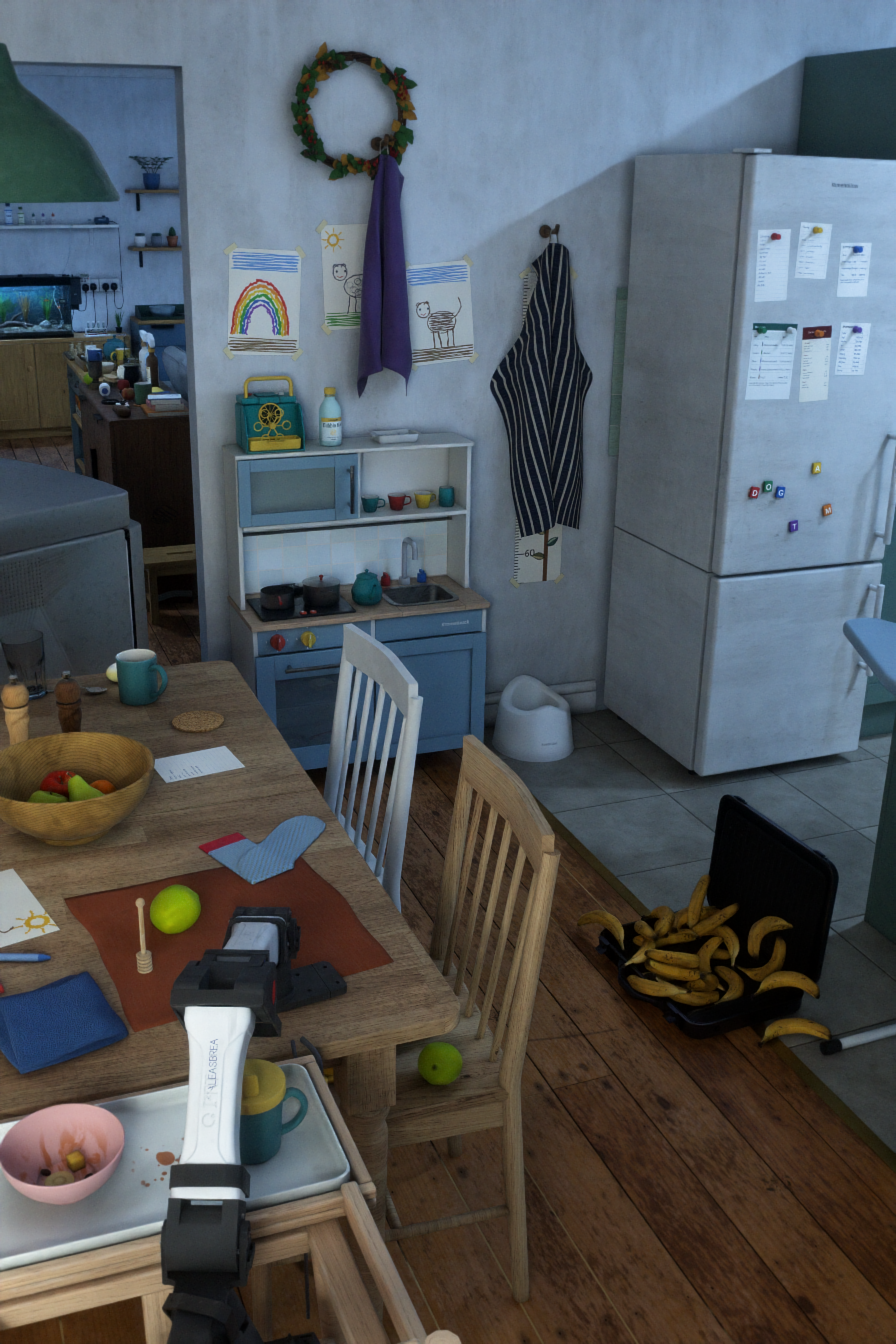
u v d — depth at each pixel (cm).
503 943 203.8
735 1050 280.1
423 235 382.2
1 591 318.4
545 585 436.8
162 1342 130.8
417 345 392.7
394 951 179.9
